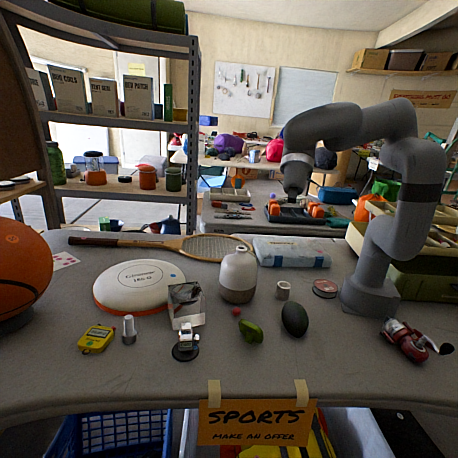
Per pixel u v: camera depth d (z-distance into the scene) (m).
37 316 0.711
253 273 0.788
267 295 0.873
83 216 3.245
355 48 5.613
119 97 5.196
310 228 1.441
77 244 1.050
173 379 0.581
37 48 5.069
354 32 5.513
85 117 1.325
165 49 1.539
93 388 0.549
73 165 1.690
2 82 1.023
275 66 5.625
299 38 5.471
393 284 0.852
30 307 0.718
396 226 0.650
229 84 5.668
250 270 0.778
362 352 0.694
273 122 6.078
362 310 0.820
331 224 1.458
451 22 5.467
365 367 0.652
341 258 1.152
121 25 1.203
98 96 1.356
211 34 5.339
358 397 0.593
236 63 5.533
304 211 1.591
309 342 0.709
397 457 1.124
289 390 0.581
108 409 0.548
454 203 1.965
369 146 6.390
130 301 0.736
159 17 1.240
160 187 1.634
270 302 0.843
